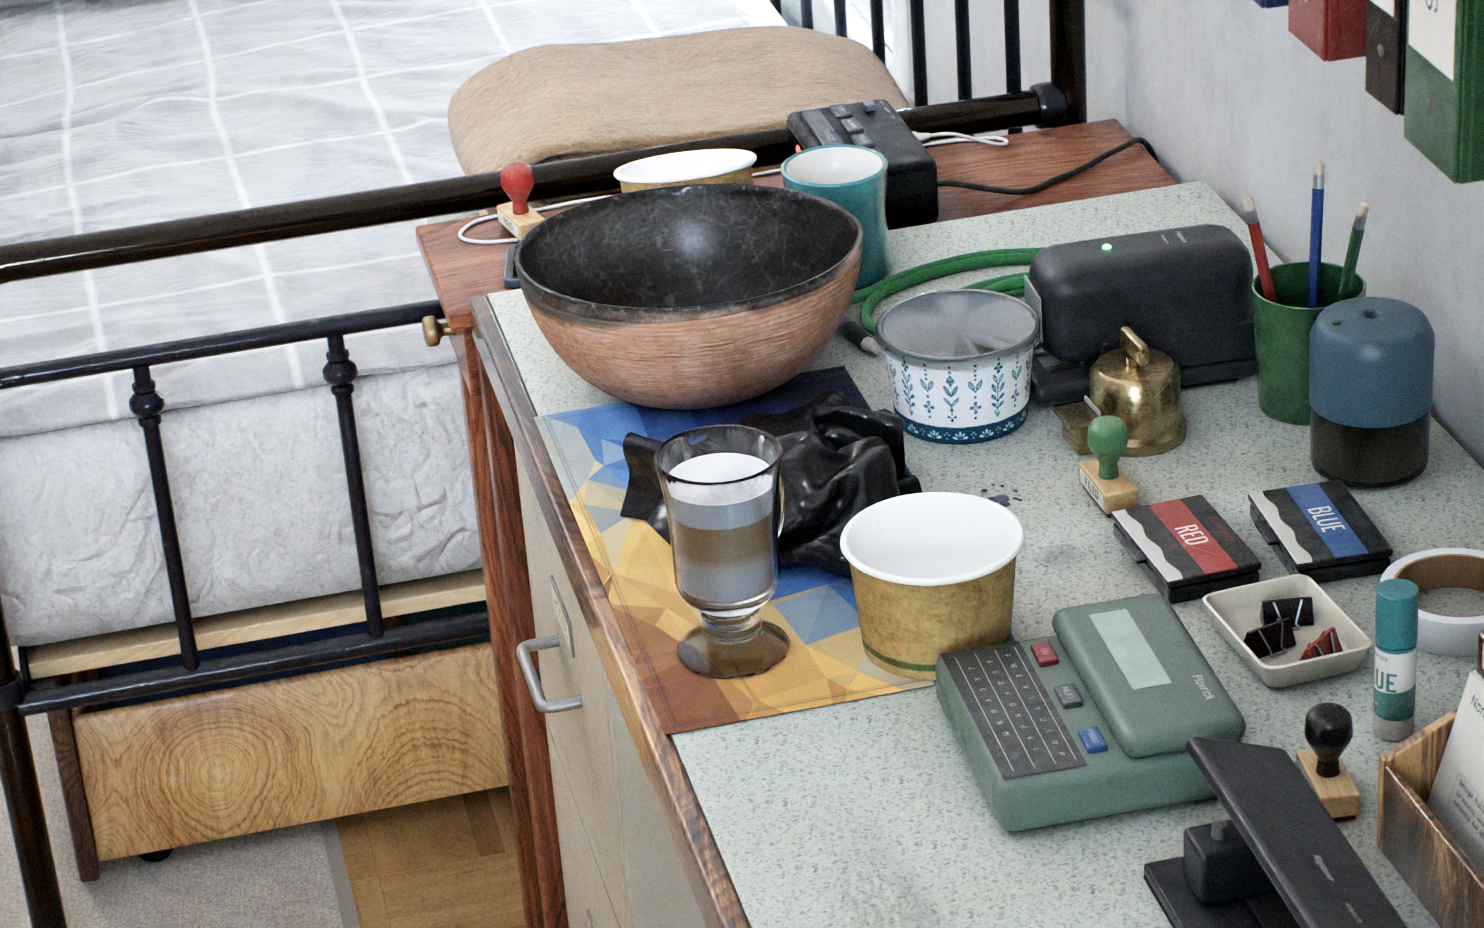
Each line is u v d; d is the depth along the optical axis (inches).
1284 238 102.93
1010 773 74.52
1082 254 92.90
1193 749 71.42
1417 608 76.12
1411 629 76.19
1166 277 92.52
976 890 73.30
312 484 117.28
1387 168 93.75
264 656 117.80
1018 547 80.48
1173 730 74.54
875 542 83.02
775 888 73.84
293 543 118.15
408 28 147.36
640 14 147.27
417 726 127.06
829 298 92.38
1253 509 87.10
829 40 125.37
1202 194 106.62
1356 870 68.02
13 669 115.53
